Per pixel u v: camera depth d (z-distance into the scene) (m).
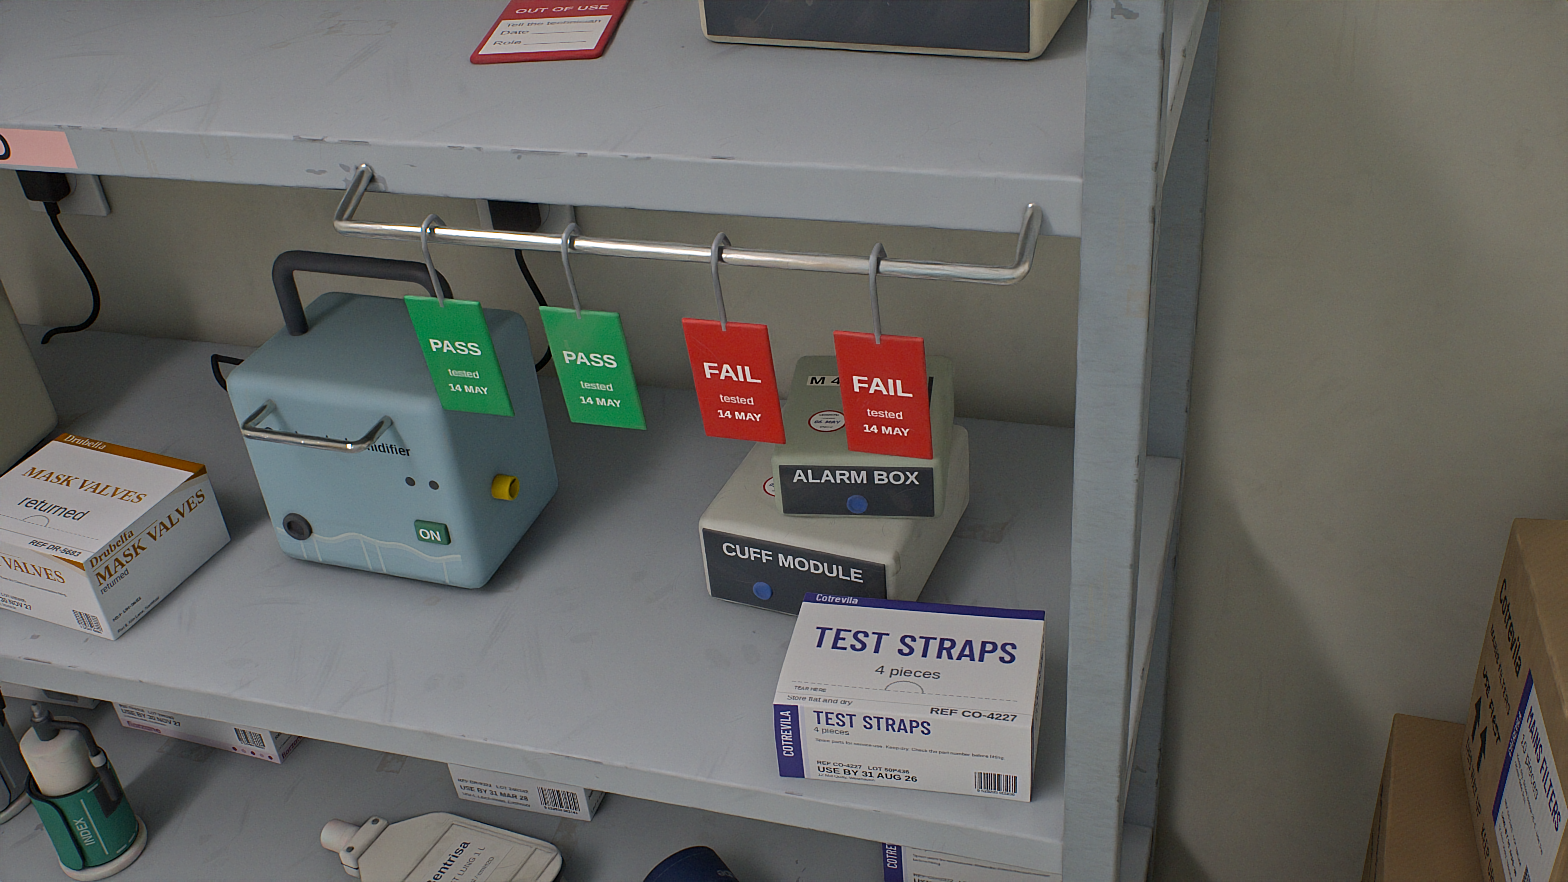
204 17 0.903
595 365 0.717
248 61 0.832
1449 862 1.068
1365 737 1.297
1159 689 1.275
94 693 1.056
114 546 1.051
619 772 0.935
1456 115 0.989
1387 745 1.295
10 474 1.124
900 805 0.886
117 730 1.581
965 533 1.090
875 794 0.894
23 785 1.500
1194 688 1.322
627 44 0.806
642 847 1.396
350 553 1.084
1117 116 0.608
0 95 0.818
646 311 1.269
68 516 1.075
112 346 1.422
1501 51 0.959
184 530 1.107
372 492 1.040
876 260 0.636
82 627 1.075
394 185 0.735
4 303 1.221
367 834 1.395
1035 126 0.676
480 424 1.030
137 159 0.774
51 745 1.351
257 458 1.060
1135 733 0.932
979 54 0.744
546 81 0.770
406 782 1.487
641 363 1.301
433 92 0.770
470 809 1.452
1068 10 0.774
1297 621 1.250
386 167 0.730
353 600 1.083
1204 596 1.264
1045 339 1.172
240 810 1.474
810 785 0.904
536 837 1.416
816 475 0.977
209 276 1.393
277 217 1.330
